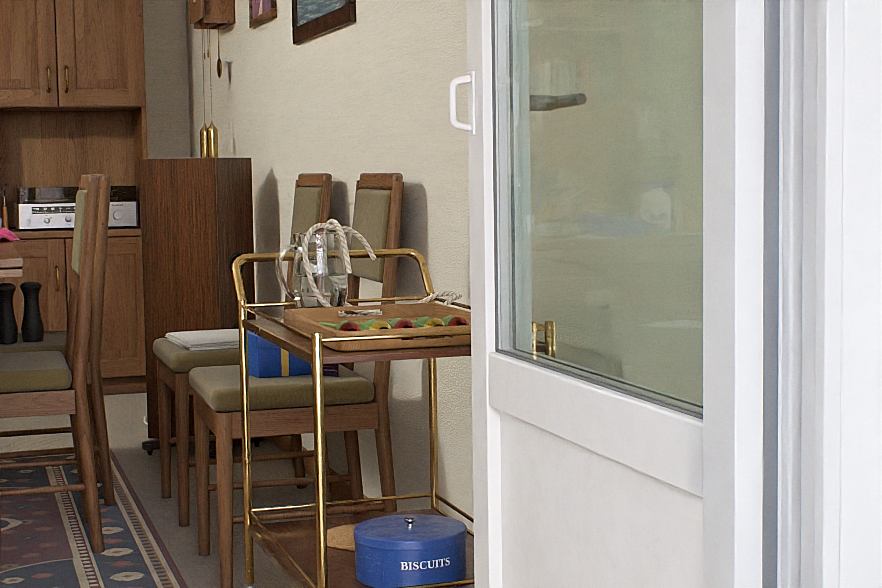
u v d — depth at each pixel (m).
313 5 4.364
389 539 2.536
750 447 1.433
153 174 4.981
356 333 2.439
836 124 1.316
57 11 6.275
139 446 5.218
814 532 1.360
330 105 4.263
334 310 2.870
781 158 1.418
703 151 1.463
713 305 1.456
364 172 3.936
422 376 3.510
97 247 4.187
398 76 3.596
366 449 4.037
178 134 6.852
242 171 5.004
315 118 4.448
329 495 4.160
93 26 6.327
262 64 5.180
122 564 3.622
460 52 3.148
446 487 3.369
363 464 4.075
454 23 3.178
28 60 6.257
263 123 5.207
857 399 1.345
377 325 2.489
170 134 6.840
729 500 1.442
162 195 4.972
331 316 2.869
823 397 1.336
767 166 1.412
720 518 1.461
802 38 1.401
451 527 2.612
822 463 1.342
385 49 3.695
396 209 3.418
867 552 1.361
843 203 1.326
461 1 3.128
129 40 6.376
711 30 1.437
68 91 6.311
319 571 2.394
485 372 2.107
